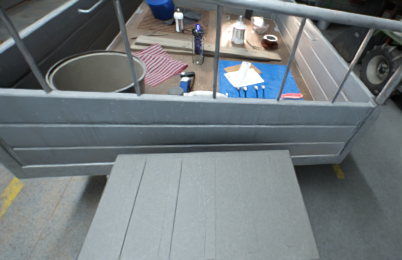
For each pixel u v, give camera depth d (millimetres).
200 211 520
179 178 567
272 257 479
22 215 1023
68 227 1025
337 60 1079
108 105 591
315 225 1267
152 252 442
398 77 723
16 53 671
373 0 4142
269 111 721
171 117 662
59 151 677
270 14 2183
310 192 1422
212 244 471
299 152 934
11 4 2344
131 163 574
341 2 4057
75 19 955
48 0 2665
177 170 583
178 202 525
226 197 558
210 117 692
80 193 1143
